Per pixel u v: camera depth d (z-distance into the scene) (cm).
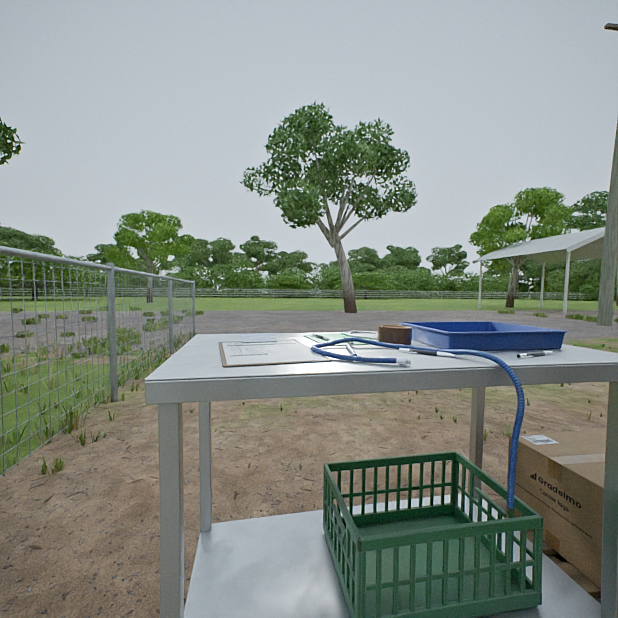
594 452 120.6
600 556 100.7
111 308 300.0
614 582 84.3
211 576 96.3
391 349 88.0
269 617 84.7
